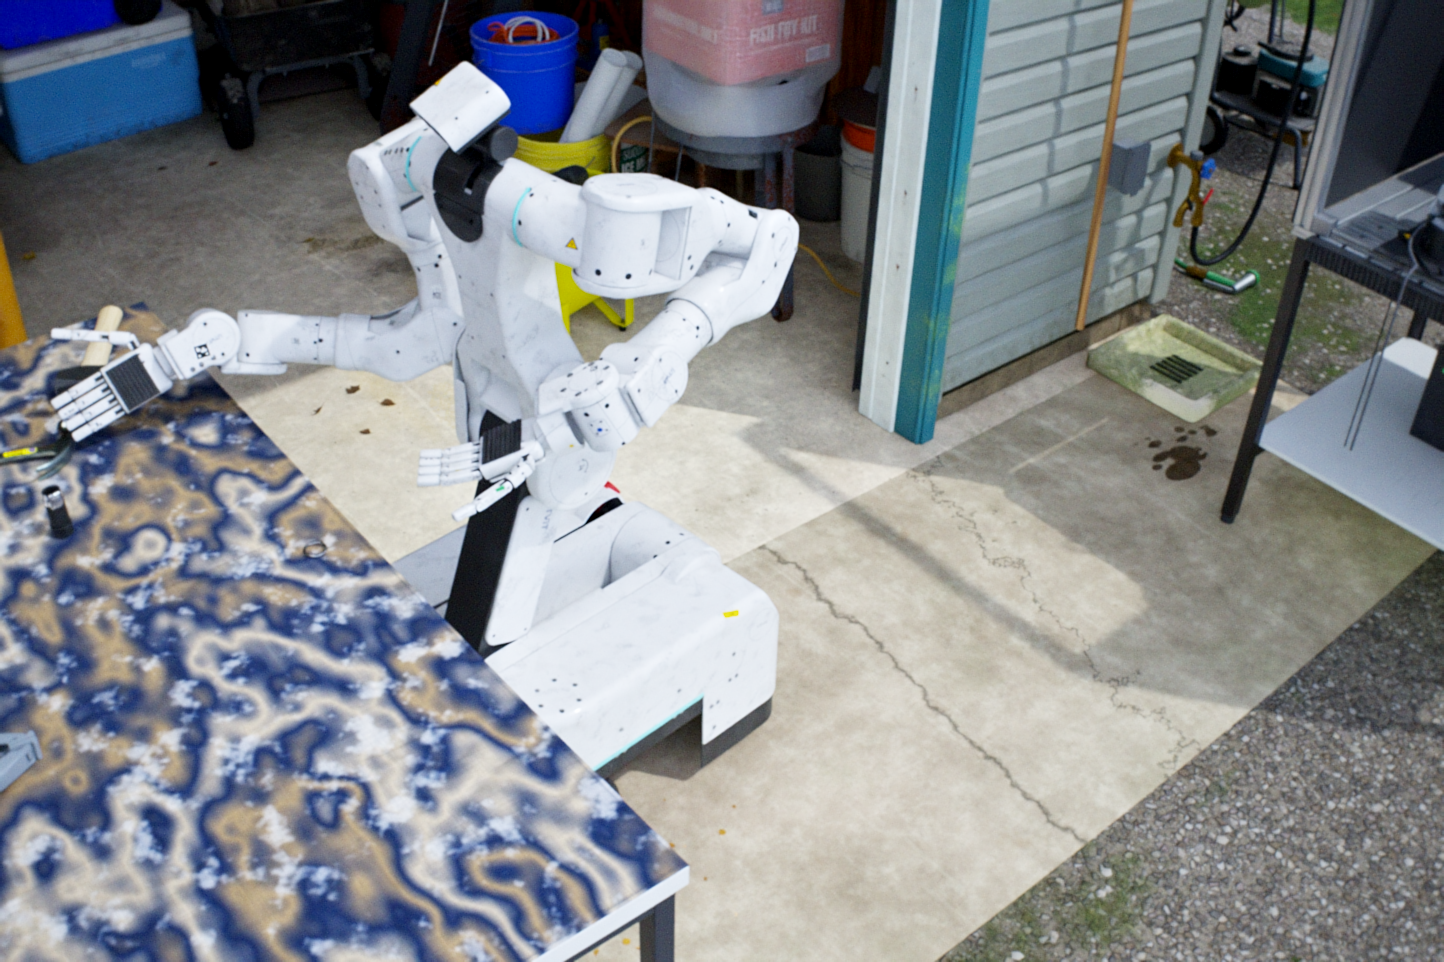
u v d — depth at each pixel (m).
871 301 3.368
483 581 2.258
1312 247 2.749
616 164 4.007
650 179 1.836
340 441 3.418
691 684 2.387
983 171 3.149
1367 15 2.512
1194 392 3.671
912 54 2.967
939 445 3.465
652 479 3.324
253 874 1.503
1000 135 3.121
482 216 1.876
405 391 3.603
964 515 3.241
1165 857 2.447
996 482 3.347
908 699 2.762
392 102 4.712
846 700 2.756
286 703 1.716
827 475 3.354
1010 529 3.203
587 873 1.524
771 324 3.915
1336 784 2.585
